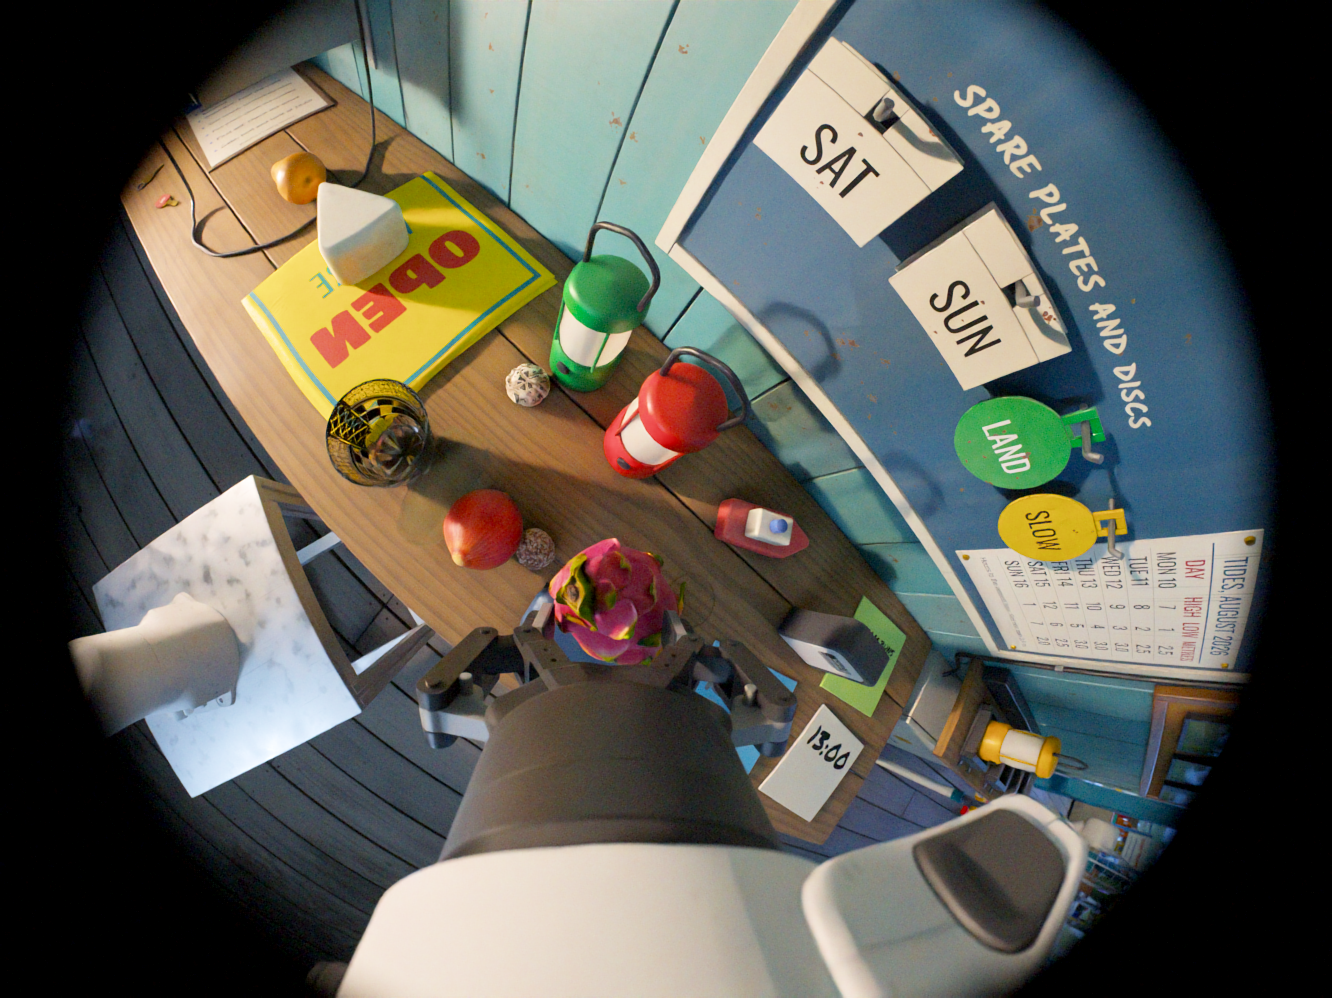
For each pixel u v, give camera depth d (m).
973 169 0.127
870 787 1.544
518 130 0.292
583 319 0.274
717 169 0.219
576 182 0.320
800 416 0.405
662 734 0.069
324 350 0.300
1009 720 0.528
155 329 0.664
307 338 0.292
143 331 0.637
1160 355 0.108
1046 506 0.215
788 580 0.469
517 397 0.362
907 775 1.159
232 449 0.804
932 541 0.372
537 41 0.194
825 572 0.494
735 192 0.231
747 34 0.139
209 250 0.237
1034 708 0.488
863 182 0.150
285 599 0.375
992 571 0.336
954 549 0.361
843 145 0.140
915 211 0.167
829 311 0.266
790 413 0.412
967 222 0.143
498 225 0.394
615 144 0.261
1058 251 0.124
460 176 0.382
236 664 0.320
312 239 0.301
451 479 0.343
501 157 0.335
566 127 0.266
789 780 0.424
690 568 0.422
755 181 0.215
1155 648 0.204
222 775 0.269
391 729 0.893
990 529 0.303
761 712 0.125
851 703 0.479
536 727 0.070
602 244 0.376
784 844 1.315
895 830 1.590
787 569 0.470
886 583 0.545
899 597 0.548
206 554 0.328
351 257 0.277
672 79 0.188
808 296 0.268
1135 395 0.133
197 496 0.731
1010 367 0.167
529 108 0.262
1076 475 0.200
